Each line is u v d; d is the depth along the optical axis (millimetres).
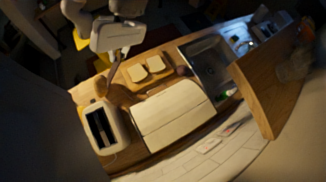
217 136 456
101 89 677
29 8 961
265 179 115
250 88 223
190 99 587
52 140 102
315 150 61
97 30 253
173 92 637
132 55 1868
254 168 162
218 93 784
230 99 776
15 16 711
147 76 779
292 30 334
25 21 885
